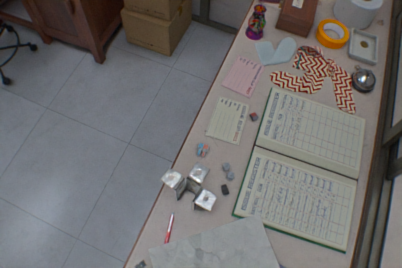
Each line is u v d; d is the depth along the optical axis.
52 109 1.944
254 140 0.924
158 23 1.925
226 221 0.819
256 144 0.908
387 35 1.150
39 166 1.778
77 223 1.654
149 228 0.800
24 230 1.617
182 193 0.844
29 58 2.108
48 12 1.838
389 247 0.805
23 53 2.125
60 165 1.789
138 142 1.880
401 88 0.925
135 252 0.772
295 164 0.885
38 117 1.915
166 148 1.873
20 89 1.996
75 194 1.722
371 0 1.075
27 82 2.022
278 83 1.009
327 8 1.189
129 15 1.953
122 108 1.973
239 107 0.967
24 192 1.706
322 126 0.937
